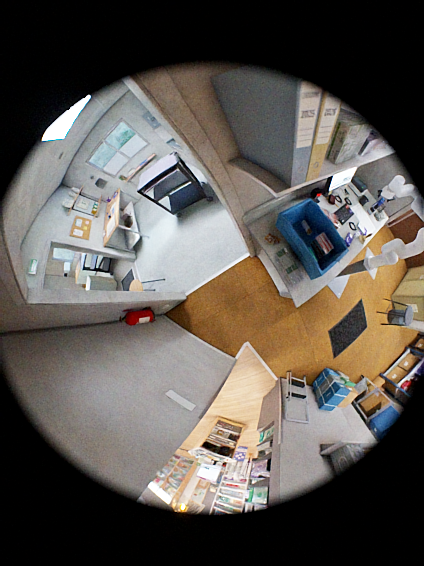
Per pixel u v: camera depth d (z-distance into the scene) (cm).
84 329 80.8
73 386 27.3
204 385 103.7
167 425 44.8
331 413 51.4
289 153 13.4
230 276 182.6
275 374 151.0
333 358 114.4
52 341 36.7
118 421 29.2
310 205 53.7
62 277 252.2
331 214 52.4
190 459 149.9
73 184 89.2
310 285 69.1
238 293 178.1
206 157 28.6
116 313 112.9
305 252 56.0
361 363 81.0
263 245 81.2
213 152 27.0
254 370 163.5
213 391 98.5
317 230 63.8
